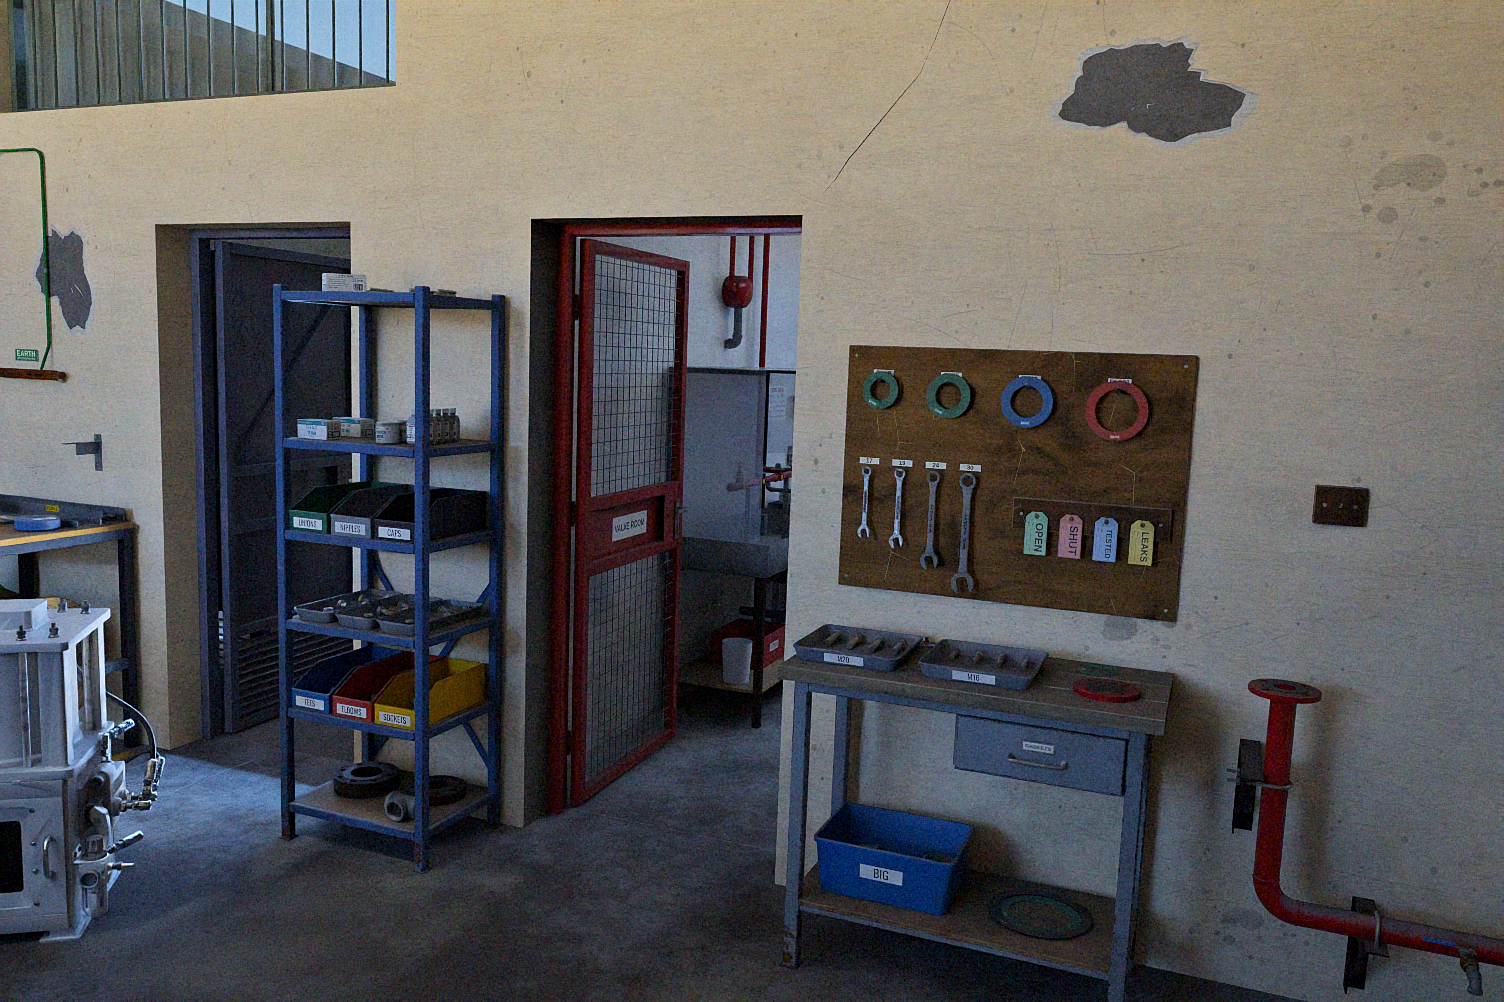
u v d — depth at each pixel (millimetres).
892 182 3319
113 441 4643
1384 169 2846
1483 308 2796
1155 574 3134
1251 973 3163
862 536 3445
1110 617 3210
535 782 4108
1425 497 2884
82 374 4672
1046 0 3108
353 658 4093
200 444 4679
